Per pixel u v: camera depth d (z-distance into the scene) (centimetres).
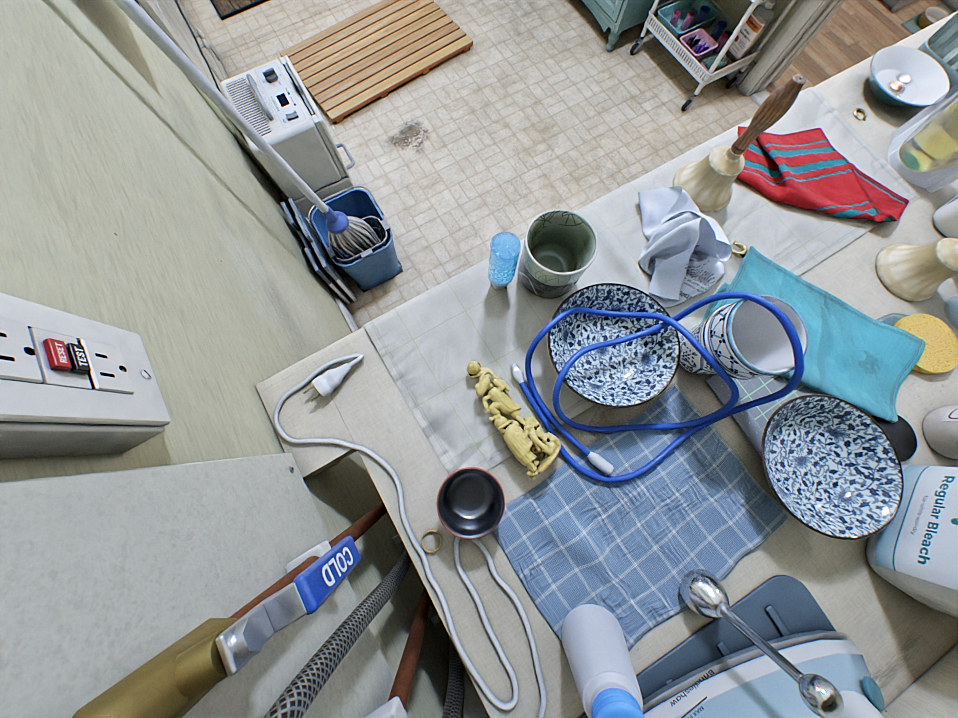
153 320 31.9
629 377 41.3
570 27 179.4
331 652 23.3
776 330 35.8
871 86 53.0
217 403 34.3
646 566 38.0
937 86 51.9
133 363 22.2
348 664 29.4
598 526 38.9
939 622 36.8
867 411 41.1
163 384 29.0
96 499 18.1
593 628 33.0
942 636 36.5
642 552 38.3
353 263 119.1
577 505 39.5
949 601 31.7
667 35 156.1
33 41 36.6
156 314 32.7
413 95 168.3
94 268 28.4
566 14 181.6
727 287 44.9
